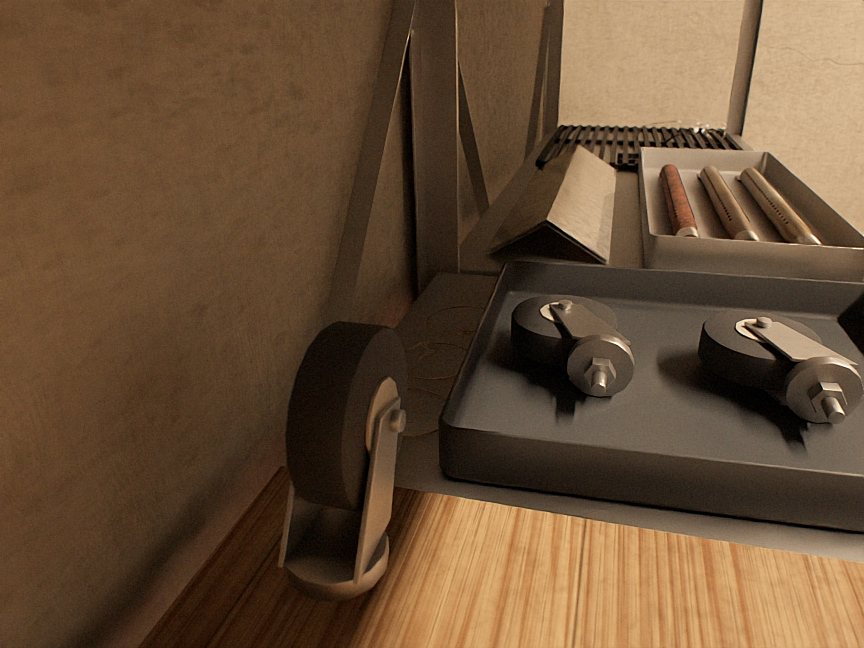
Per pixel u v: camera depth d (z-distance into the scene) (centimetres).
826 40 166.8
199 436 30.8
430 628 22.9
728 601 23.6
